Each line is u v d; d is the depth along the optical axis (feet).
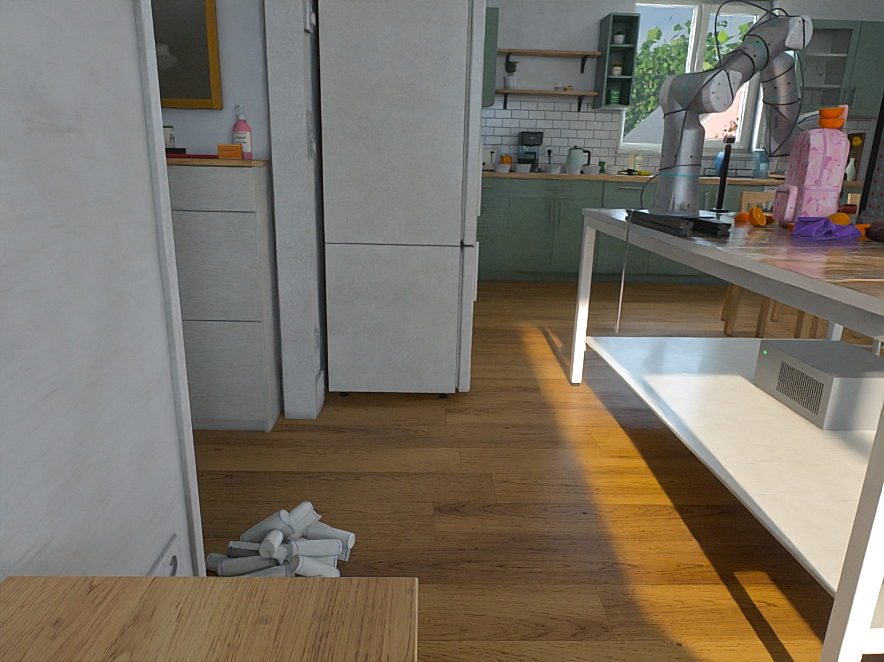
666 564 5.447
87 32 2.582
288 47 6.910
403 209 8.150
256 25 7.130
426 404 8.791
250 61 7.236
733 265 4.893
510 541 5.711
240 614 1.887
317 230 8.315
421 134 7.888
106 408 2.793
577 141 18.347
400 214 8.167
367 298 8.477
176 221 6.930
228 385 7.502
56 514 2.421
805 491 5.207
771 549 5.701
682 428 6.370
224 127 7.435
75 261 2.523
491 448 7.521
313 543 5.133
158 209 3.267
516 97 17.965
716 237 5.931
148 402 3.225
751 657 4.447
